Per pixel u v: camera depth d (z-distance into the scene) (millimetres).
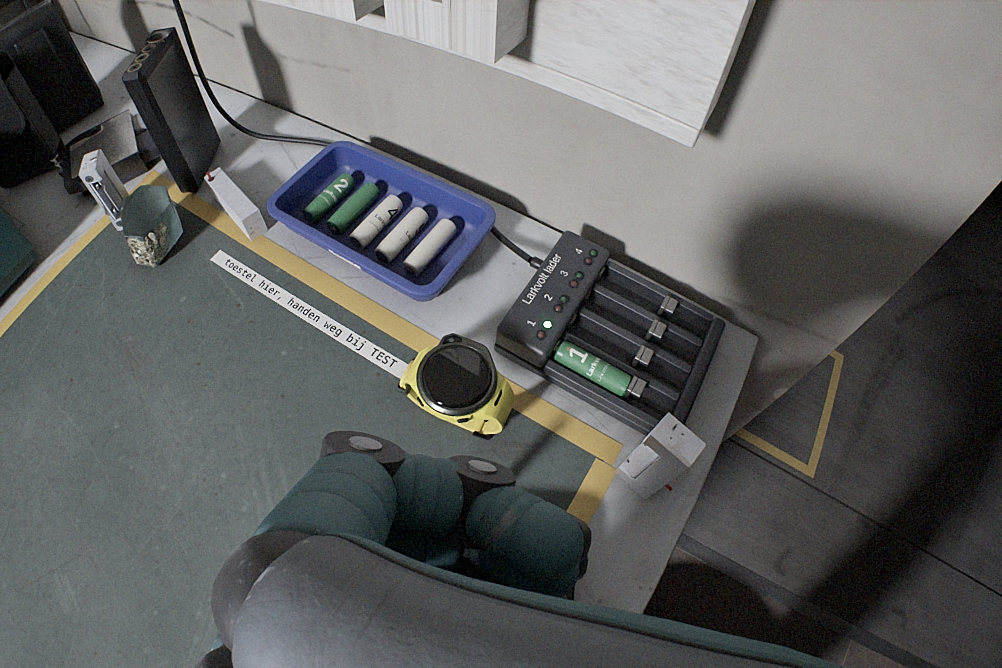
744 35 216
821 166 241
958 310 1382
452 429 322
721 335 333
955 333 1336
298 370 341
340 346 350
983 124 167
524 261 386
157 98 341
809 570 1015
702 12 175
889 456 1144
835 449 1162
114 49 575
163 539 281
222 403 328
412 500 81
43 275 382
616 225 368
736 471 1145
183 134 385
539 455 313
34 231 409
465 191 422
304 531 53
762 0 198
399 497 80
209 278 378
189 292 372
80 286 376
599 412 327
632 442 317
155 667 241
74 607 254
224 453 311
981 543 997
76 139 436
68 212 420
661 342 339
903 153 205
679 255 353
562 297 330
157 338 352
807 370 355
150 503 292
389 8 221
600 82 227
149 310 364
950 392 1231
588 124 315
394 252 373
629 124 298
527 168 376
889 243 244
